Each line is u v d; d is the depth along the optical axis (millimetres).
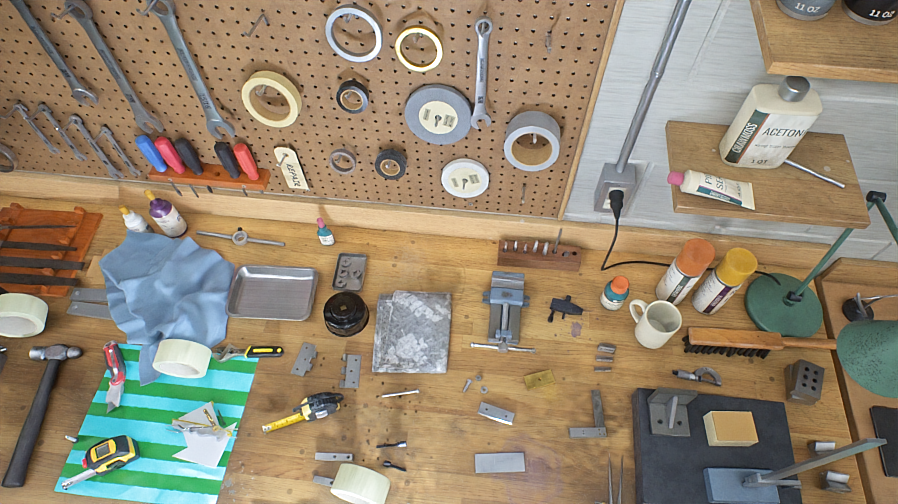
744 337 1227
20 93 1122
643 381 1246
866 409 1270
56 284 1322
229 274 1355
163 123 1157
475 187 1198
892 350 876
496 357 1270
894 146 1044
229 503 1113
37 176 1399
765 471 1080
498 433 1186
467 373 1251
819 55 687
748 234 1328
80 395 1218
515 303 1296
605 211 1227
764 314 1305
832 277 1414
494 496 1125
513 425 1195
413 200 1301
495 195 1253
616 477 1145
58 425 1186
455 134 1057
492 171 1182
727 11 845
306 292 1345
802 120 879
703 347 1279
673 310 1240
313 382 1237
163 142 1161
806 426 1200
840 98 965
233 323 1305
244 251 1402
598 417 1198
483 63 910
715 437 1099
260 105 1047
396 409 1209
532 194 1236
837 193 958
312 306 1329
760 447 1127
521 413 1208
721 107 1006
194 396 1218
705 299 1284
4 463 1147
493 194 1250
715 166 985
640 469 1114
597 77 938
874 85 933
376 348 1270
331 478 1138
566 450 1170
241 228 1424
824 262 1188
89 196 1440
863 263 1356
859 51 691
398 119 1077
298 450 1165
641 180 1204
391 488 1130
